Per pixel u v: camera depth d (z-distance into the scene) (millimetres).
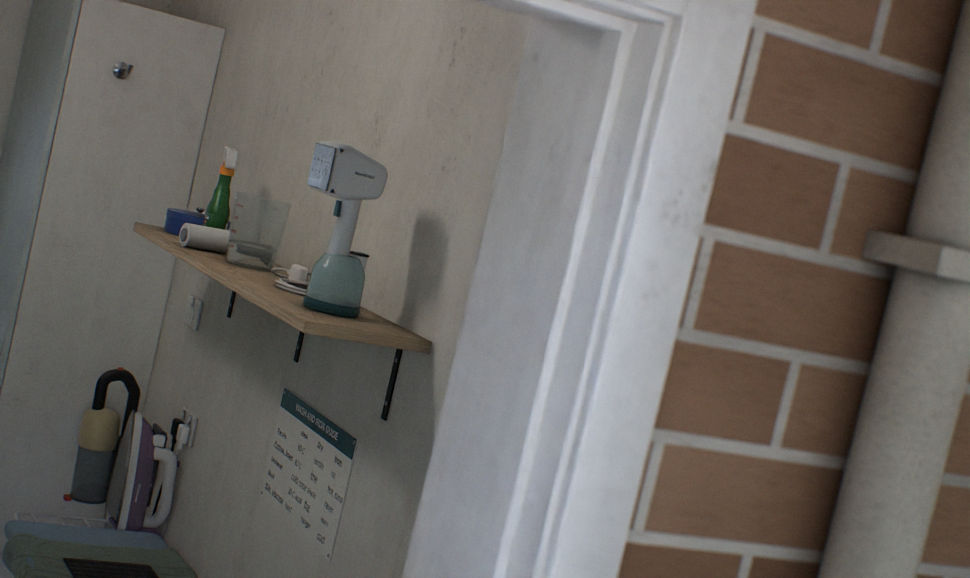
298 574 2948
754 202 1240
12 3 4336
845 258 1292
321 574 2851
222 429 3482
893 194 1303
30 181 3914
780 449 1297
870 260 1304
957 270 1224
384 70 2990
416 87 2840
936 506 1389
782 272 1265
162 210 3993
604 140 1215
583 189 1218
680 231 1196
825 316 1293
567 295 1225
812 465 1315
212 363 3624
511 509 1237
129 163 3934
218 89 3956
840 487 1303
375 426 2749
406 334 2615
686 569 1275
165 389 3925
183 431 3644
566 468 1204
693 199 1196
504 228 1349
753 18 1209
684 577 1275
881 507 1256
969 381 1380
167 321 4011
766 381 1277
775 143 1239
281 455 3121
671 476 1251
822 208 1272
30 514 3585
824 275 1285
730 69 1191
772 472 1297
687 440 1252
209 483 3498
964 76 1241
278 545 3063
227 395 3490
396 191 2841
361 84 3085
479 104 2595
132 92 3906
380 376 2766
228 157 3344
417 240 2723
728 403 1264
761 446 1287
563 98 1294
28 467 3955
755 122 1227
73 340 3949
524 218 1319
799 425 1301
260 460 3233
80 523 4042
